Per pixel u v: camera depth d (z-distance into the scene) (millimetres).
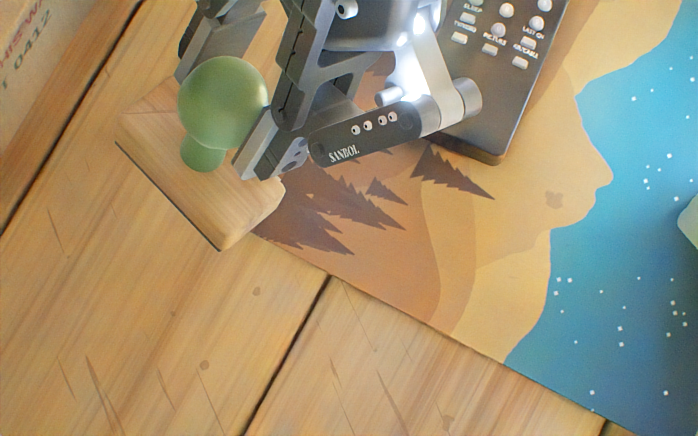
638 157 828
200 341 803
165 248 813
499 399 800
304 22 528
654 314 809
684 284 813
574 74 837
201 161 615
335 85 568
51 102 829
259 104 581
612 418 797
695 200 769
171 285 809
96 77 841
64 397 794
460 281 810
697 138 831
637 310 810
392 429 795
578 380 801
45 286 807
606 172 826
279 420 795
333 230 815
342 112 558
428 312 806
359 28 518
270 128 571
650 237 818
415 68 515
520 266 813
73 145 824
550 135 829
